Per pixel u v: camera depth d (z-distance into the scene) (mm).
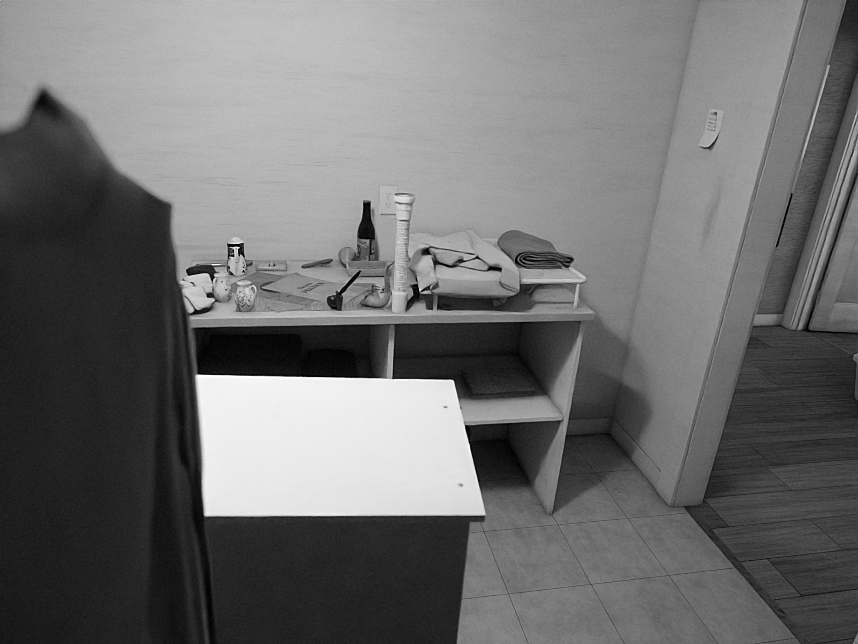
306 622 856
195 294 1903
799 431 3216
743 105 2127
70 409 237
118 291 296
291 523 788
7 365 179
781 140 2009
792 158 2043
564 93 2387
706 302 2310
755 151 2050
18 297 187
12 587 194
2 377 176
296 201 2341
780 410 3417
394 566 830
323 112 2238
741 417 3314
